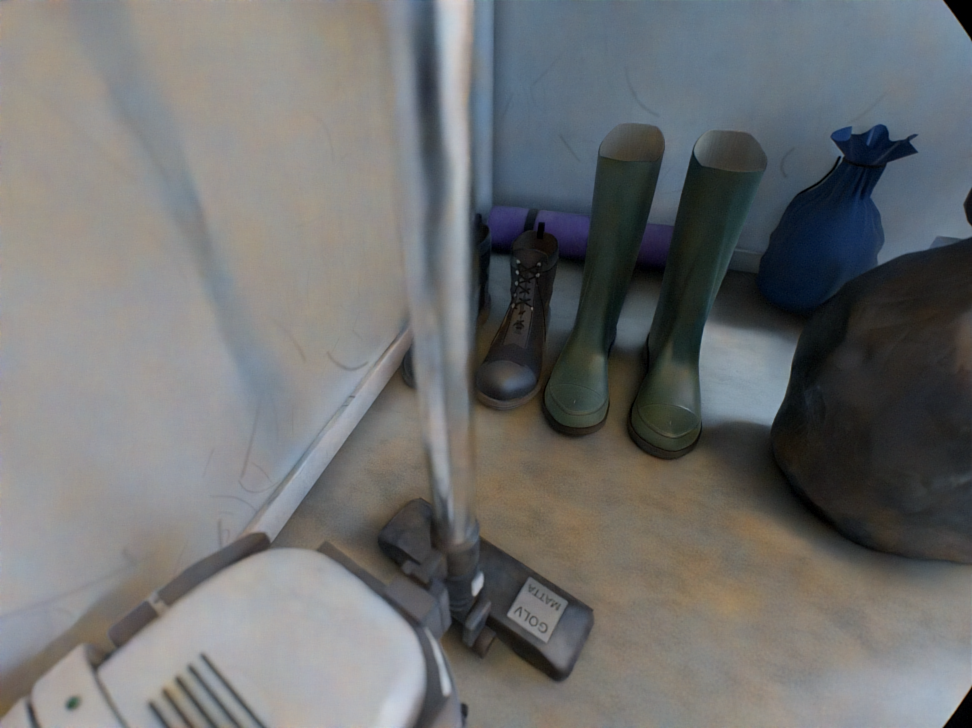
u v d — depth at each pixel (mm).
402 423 740
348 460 685
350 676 288
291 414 588
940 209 888
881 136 798
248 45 410
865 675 456
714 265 630
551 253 851
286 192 496
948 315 394
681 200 649
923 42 750
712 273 638
